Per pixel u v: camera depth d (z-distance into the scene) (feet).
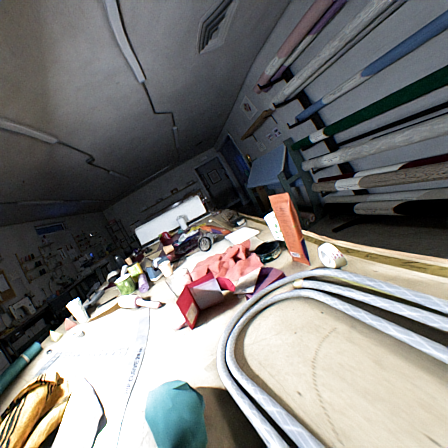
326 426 0.412
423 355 0.468
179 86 5.731
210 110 9.146
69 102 4.165
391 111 3.191
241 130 10.786
